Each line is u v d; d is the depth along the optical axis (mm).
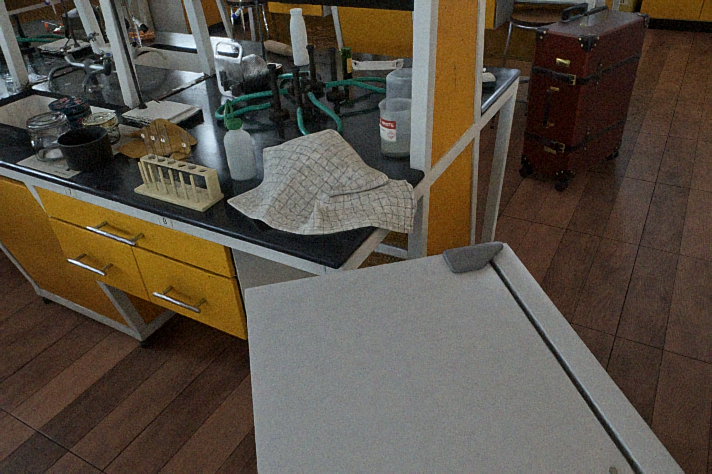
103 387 1873
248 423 1720
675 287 2127
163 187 1240
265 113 1647
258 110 1596
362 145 1427
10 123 1929
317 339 795
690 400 1699
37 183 1464
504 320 806
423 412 681
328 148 1191
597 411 678
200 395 1821
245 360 1939
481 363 741
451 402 691
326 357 765
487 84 1713
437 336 787
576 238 2426
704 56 4311
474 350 761
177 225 1243
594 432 645
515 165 3012
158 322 2025
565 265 2275
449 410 682
